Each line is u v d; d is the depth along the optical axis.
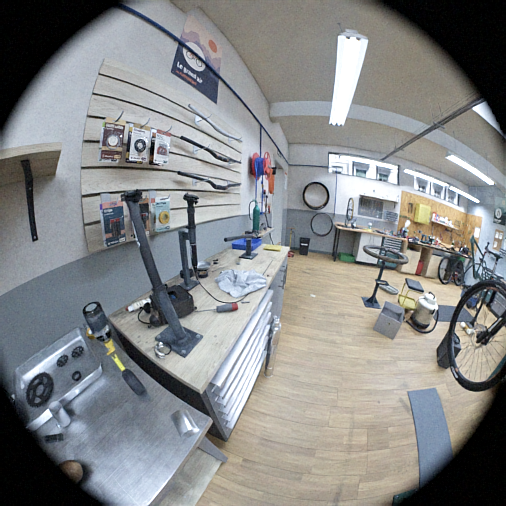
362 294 2.286
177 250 0.883
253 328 0.598
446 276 2.318
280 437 0.651
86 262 0.396
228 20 0.414
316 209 3.909
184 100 0.615
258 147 1.807
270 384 1.066
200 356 0.402
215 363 0.385
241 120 1.285
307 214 4.208
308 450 0.535
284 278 1.205
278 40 0.659
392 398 0.693
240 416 0.807
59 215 0.270
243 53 0.869
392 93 0.871
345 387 0.941
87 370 0.233
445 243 2.575
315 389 0.982
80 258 0.371
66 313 0.308
